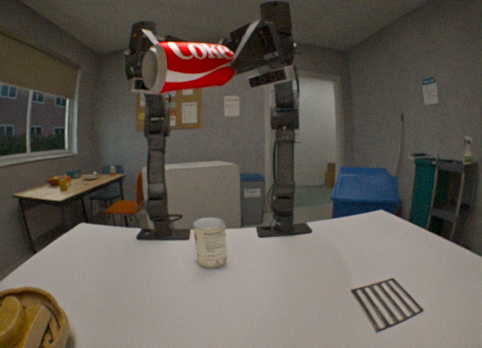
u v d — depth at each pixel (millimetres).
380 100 2351
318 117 4604
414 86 1673
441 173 1197
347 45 2719
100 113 2643
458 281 219
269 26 273
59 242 456
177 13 1917
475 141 943
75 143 2219
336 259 477
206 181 1689
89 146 2577
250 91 2887
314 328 256
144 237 596
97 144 2691
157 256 506
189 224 1645
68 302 232
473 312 110
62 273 315
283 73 319
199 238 467
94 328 198
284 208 632
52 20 1108
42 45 1141
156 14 1844
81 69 2098
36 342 76
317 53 2927
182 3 1722
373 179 1186
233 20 2230
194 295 360
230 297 360
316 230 678
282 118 606
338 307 298
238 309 324
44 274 277
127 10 1592
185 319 285
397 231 567
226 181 1774
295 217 2821
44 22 1005
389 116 2213
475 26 551
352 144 3159
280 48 293
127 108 2699
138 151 2794
